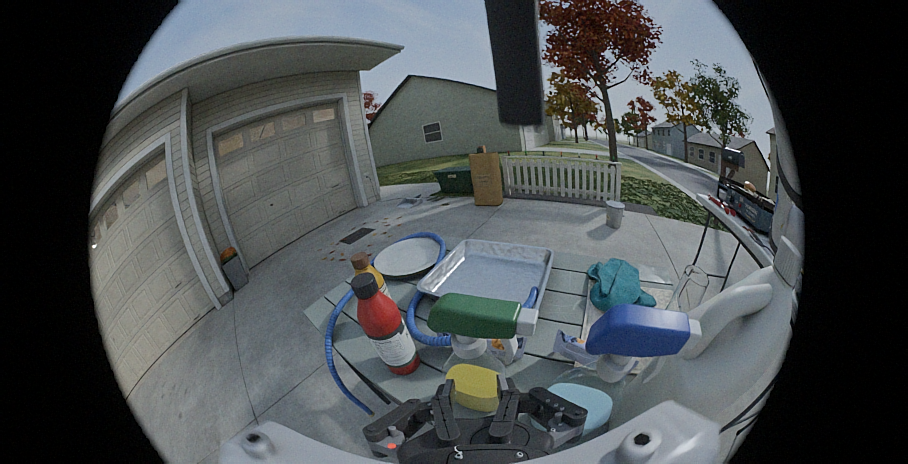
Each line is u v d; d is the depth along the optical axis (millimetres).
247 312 1423
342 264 2109
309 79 2463
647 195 2512
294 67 1923
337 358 1019
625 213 2059
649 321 77
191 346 732
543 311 396
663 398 64
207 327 1095
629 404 118
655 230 1541
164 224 684
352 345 388
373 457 475
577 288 426
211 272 1378
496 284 505
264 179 2524
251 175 2281
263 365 870
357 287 248
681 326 57
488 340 309
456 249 615
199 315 1190
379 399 778
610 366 98
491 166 2691
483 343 180
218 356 793
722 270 571
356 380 881
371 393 810
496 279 522
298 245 2968
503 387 137
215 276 1434
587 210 2326
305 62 1960
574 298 402
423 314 458
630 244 1475
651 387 93
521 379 273
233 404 471
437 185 4782
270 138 2413
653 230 1553
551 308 397
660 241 1348
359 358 355
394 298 522
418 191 4551
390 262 664
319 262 2247
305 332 1219
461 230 2375
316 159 3344
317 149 3309
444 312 168
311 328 1260
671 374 70
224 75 837
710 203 373
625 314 92
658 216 1815
